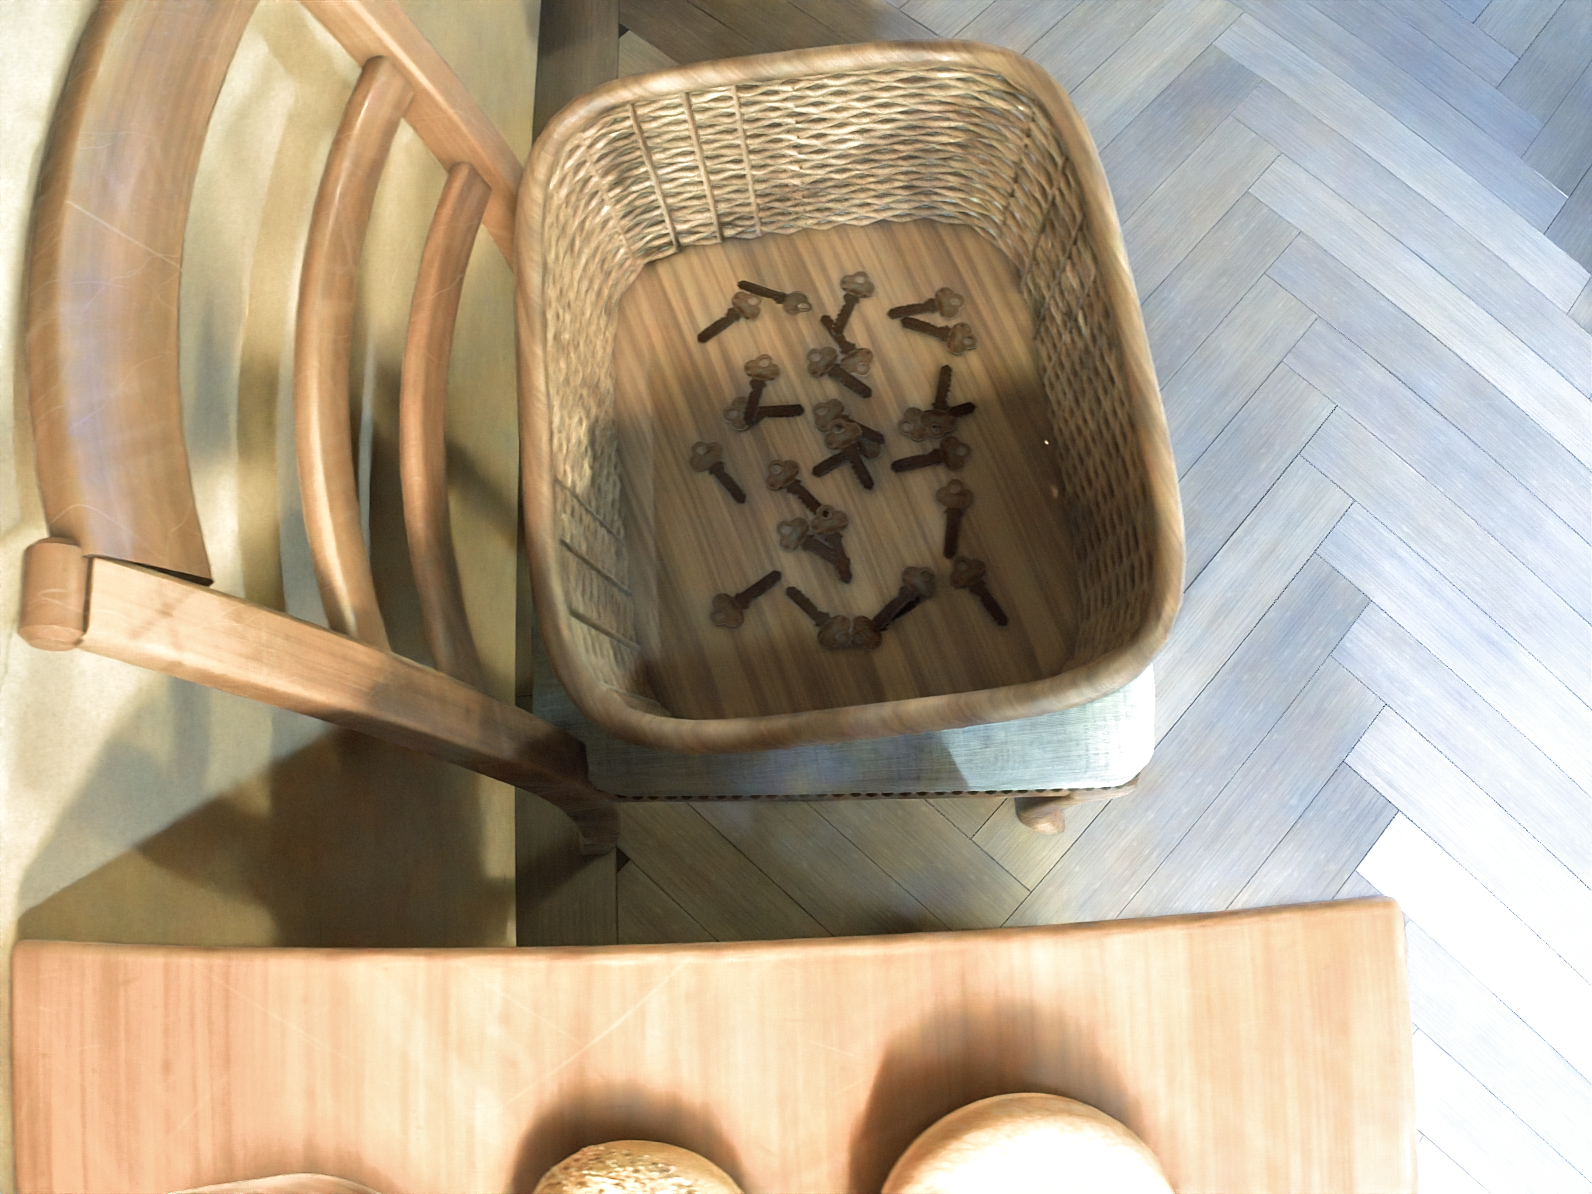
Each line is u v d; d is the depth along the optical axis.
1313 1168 0.408
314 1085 0.429
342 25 0.676
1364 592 1.349
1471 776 1.292
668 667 0.867
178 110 0.560
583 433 0.829
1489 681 1.317
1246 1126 0.413
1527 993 1.227
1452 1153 1.189
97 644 0.459
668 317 0.934
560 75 1.567
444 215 0.802
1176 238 1.469
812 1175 0.416
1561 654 1.320
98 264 0.505
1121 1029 0.424
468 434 1.228
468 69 1.247
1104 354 0.773
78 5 0.527
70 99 0.505
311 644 0.565
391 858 0.948
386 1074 0.430
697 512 0.894
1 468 0.486
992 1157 0.378
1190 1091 0.417
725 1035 0.430
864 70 0.803
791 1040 0.428
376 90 0.702
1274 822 1.291
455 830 1.116
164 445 0.520
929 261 0.936
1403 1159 0.406
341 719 0.605
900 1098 0.422
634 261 0.933
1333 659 1.332
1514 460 1.381
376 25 0.683
